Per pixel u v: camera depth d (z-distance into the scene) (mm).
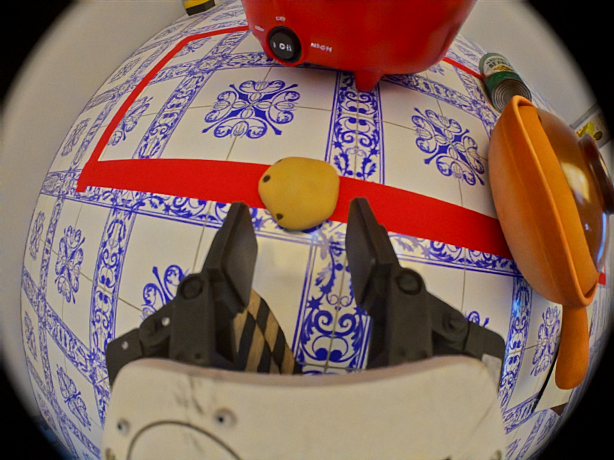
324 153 141
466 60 209
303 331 112
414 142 144
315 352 108
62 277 120
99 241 129
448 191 133
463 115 158
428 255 121
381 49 100
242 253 79
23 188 115
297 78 167
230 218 78
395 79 169
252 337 107
